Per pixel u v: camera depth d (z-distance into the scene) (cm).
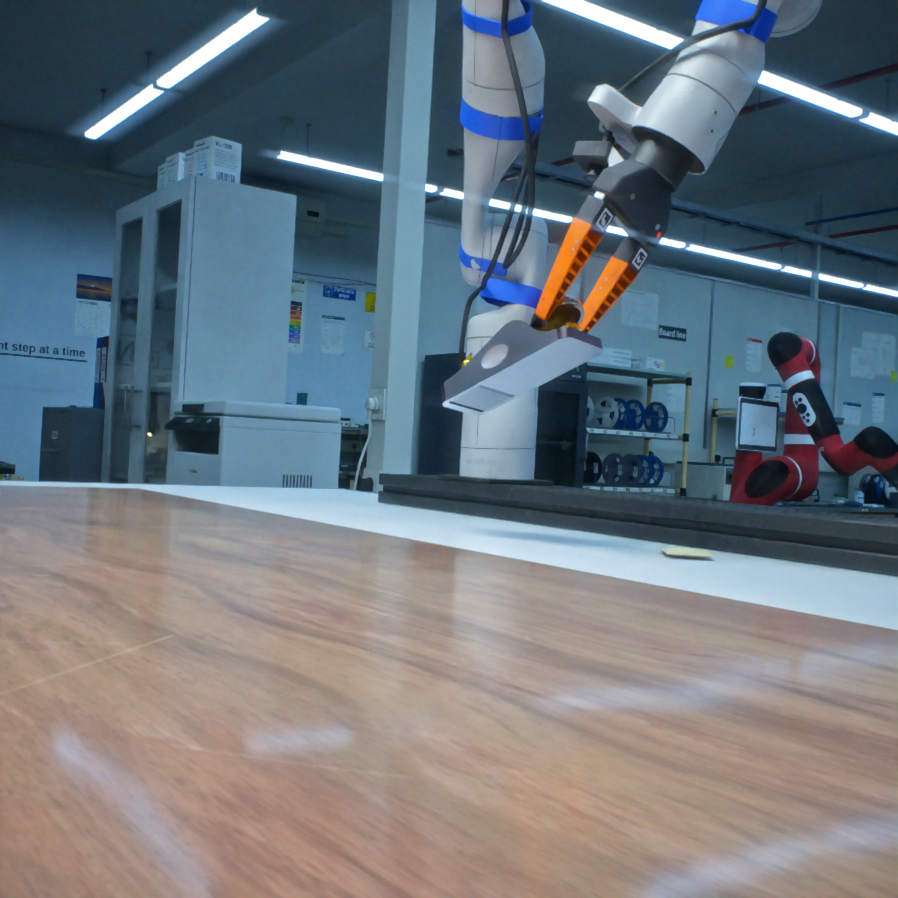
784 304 681.4
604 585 65.4
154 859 19.9
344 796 24.0
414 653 40.8
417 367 519.7
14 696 31.1
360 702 32.7
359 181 778.0
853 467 307.4
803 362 321.3
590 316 93.1
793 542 89.9
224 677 35.0
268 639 42.0
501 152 119.2
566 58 512.4
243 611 48.3
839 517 89.0
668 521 101.7
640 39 484.0
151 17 490.3
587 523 109.7
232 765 25.8
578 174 573.0
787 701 36.2
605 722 31.9
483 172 121.2
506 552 83.8
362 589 57.7
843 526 85.6
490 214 130.2
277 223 374.7
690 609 57.1
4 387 688.9
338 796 24.0
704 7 88.3
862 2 432.7
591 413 546.6
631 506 104.8
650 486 578.3
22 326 694.2
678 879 20.3
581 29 476.3
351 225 834.2
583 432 505.8
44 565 60.2
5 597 48.5
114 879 18.9
